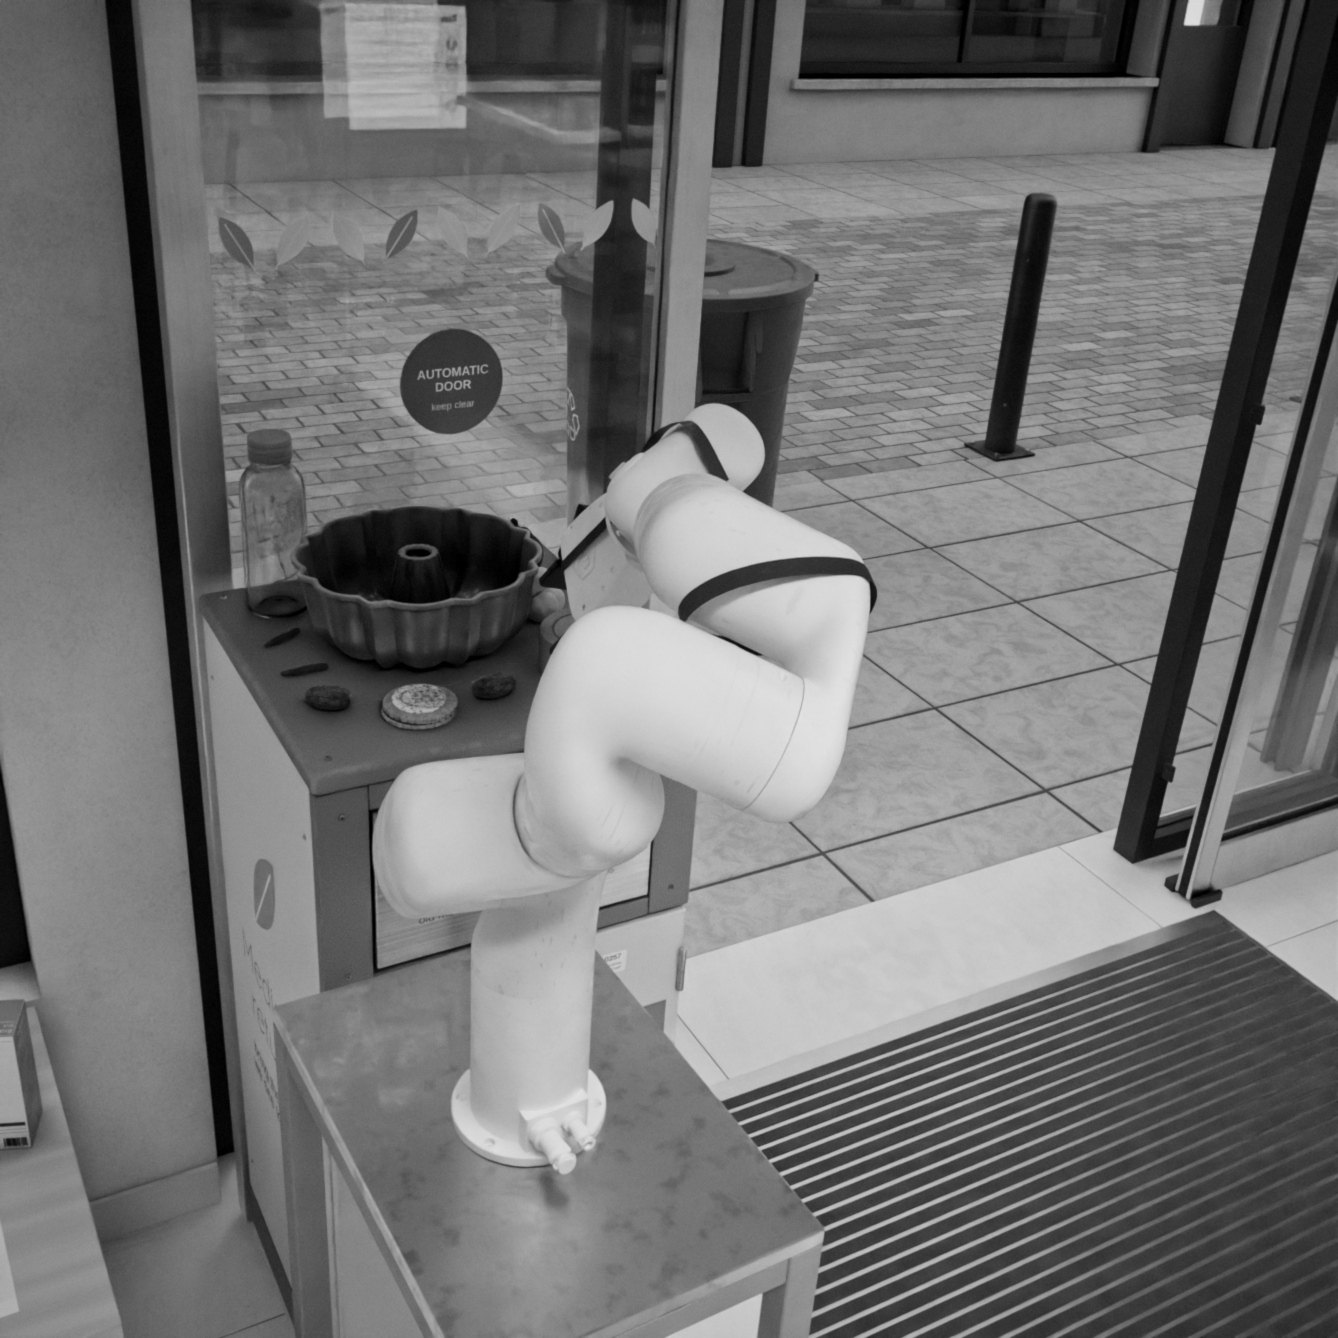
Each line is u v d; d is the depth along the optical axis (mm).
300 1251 1454
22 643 1784
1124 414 6004
